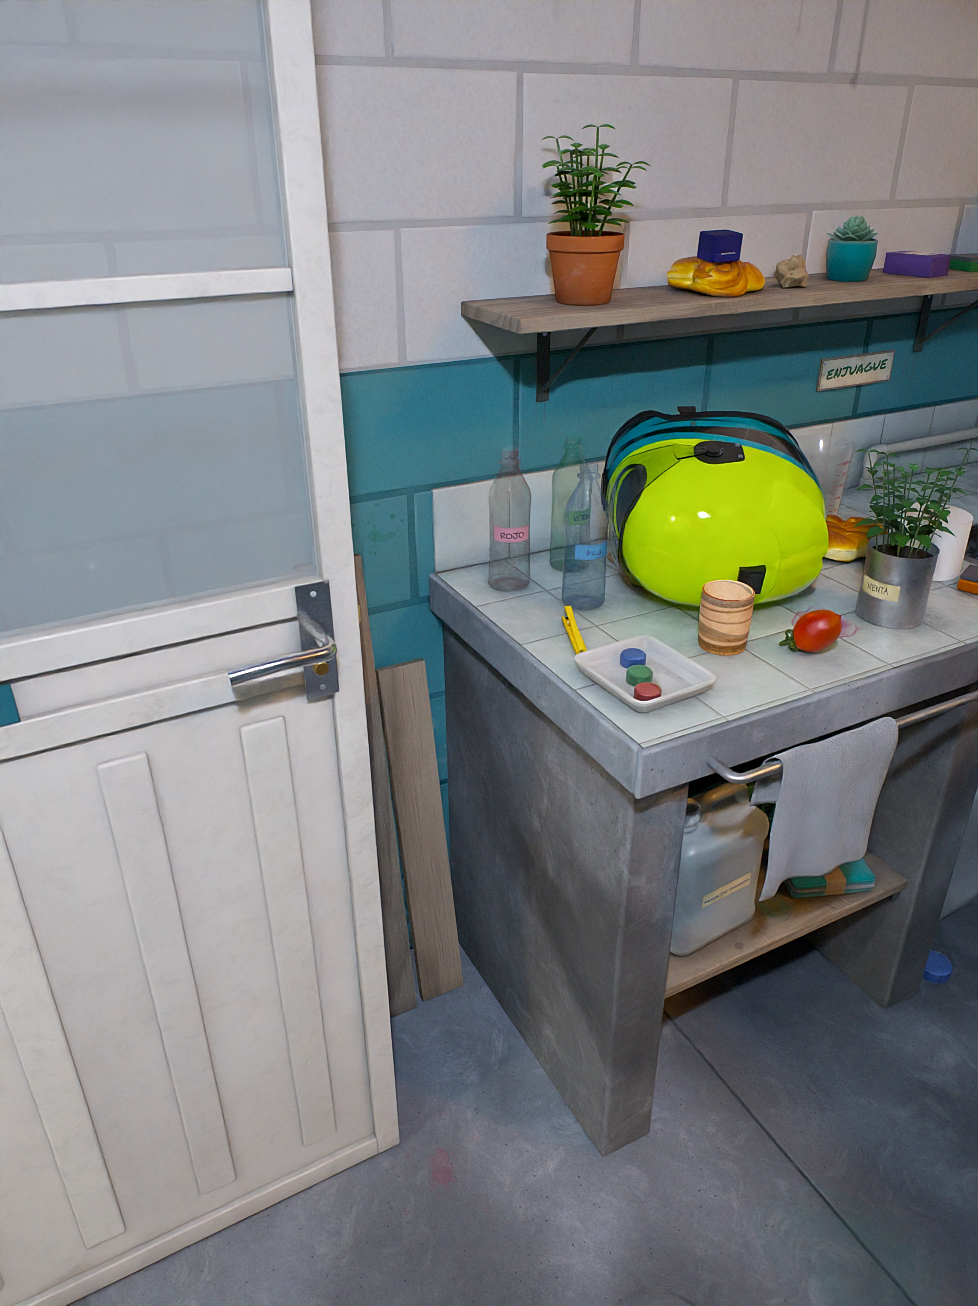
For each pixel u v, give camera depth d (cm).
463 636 157.2
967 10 169.3
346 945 138.0
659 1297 141.4
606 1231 149.9
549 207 147.9
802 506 136.9
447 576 163.8
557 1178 157.6
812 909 167.2
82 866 112.0
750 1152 161.6
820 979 194.9
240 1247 147.9
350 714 120.2
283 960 132.6
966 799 167.4
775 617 149.4
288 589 108.9
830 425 194.6
